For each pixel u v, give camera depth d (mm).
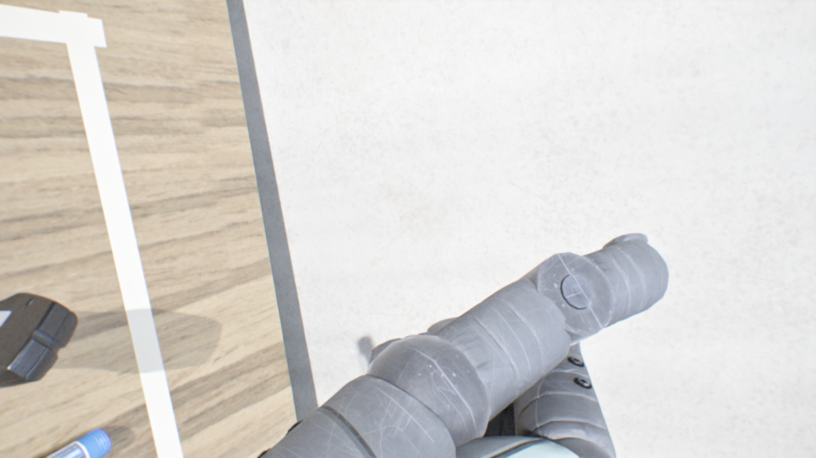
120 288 625
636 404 741
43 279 560
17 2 560
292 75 876
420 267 847
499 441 96
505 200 762
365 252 887
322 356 977
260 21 882
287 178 926
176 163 697
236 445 738
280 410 807
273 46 881
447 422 94
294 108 889
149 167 666
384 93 810
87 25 617
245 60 912
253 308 780
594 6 659
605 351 744
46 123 574
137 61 664
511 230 767
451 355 100
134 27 664
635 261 125
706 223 655
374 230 870
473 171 774
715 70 618
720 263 658
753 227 634
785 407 660
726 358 678
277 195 944
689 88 633
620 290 120
